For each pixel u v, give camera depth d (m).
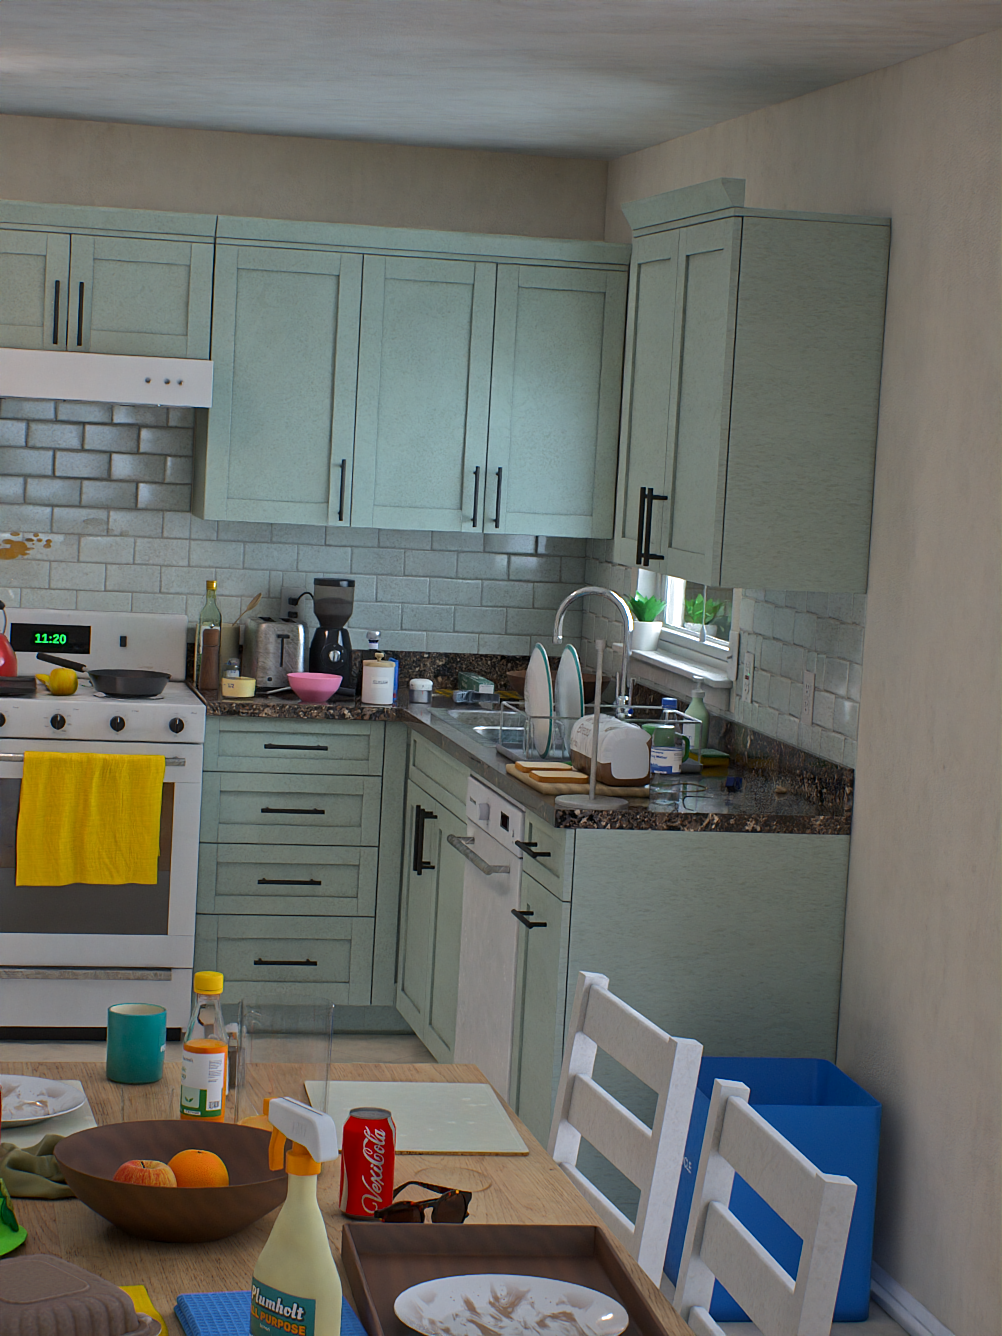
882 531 5.639
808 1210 2.932
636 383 6.327
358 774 7.449
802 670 6.105
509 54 5.842
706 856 5.700
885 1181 5.491
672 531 5.979
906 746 5.459
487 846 6.378
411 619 8.047
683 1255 3.307
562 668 6.419
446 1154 3.547
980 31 5.171
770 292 5.612
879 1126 5.348
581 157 7.982
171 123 7.668
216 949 7.418
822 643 5.978
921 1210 5.294
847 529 5.693
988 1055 4.994
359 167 7.894
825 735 5.937
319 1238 2.650
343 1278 3.022
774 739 6.230
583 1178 3.814
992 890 5.002
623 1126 3.655
